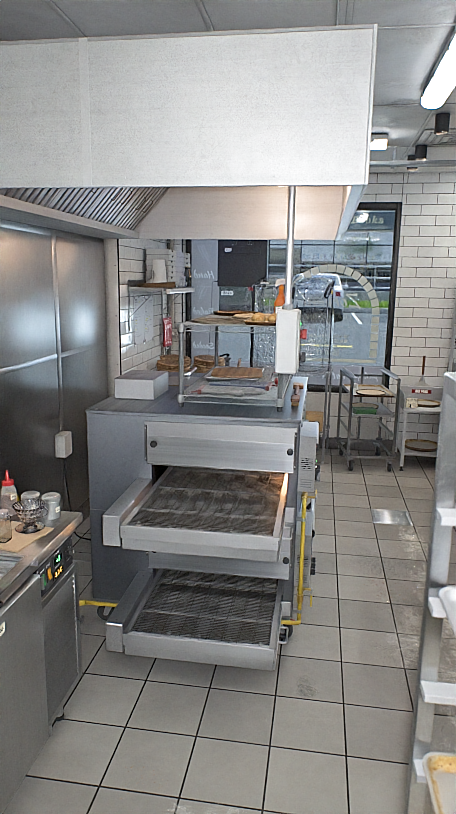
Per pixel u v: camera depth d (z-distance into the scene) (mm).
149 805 2108
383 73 3174
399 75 3201
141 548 2504
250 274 6375
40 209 2997
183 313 6520
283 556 2921
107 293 4846
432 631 863
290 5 2408
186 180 1975
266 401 3201
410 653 2995
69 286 4161
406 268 6183
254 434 2821
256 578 3080
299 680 2780
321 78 1850
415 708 904
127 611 2692
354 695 2685
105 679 2766
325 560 3980
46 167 2037
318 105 1867
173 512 2626
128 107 1956
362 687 2738
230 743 2395
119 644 2608
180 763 2293
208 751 2353
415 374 6387
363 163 1881
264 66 1868
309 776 2241
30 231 3568
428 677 879
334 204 4352
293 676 2807
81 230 3932
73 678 2451
